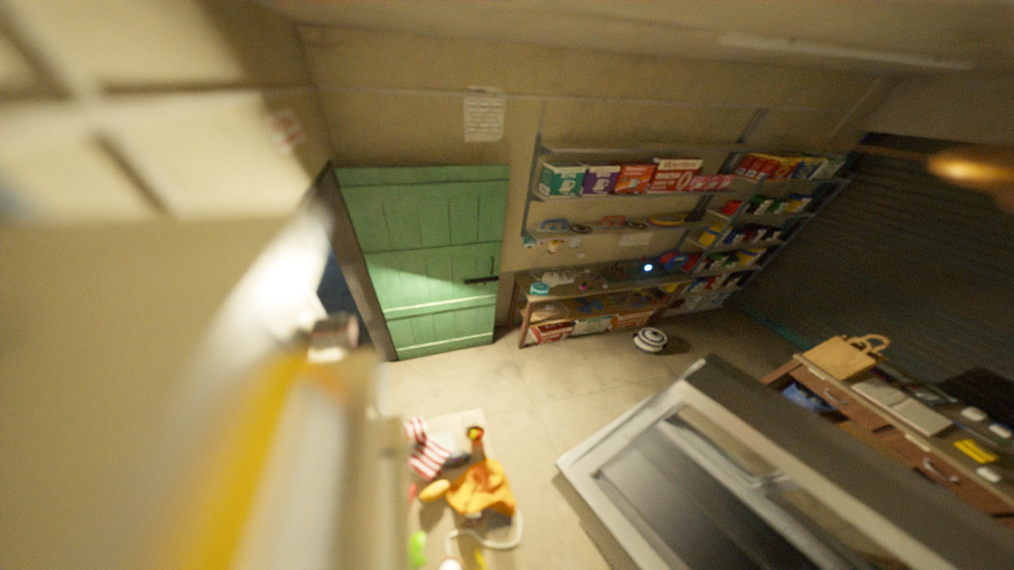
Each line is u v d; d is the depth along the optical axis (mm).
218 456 220
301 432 224
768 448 916
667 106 1736
